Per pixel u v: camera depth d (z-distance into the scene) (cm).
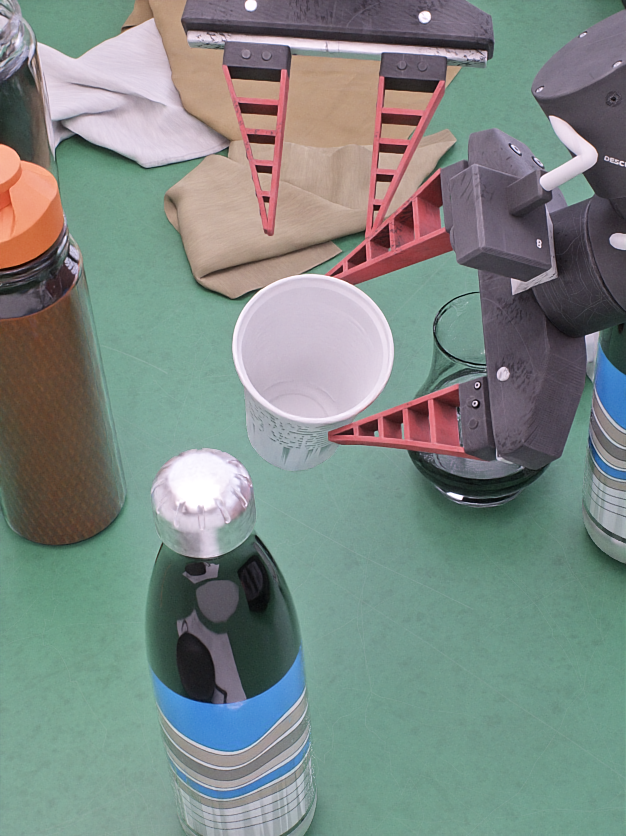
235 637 77.8
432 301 117.4
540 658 99.4
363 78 131.7
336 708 97.9
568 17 136.0
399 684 98.7
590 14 136.1
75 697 99.1
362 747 96.3
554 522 105.4
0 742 97.5
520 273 70.4
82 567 104.8
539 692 98.0
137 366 114.9
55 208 90.3
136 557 105.1
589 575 102.8
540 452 74.0
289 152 123.4
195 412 112.2
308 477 108.4
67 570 104.7
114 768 96.1
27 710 98.7
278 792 86.8
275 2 85.7
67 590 103.8
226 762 83.7
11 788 95.6
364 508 106.7
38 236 89.7
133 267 120.7
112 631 101.8
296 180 123.1
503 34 135.0
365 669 99.4
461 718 97.1
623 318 73.2
